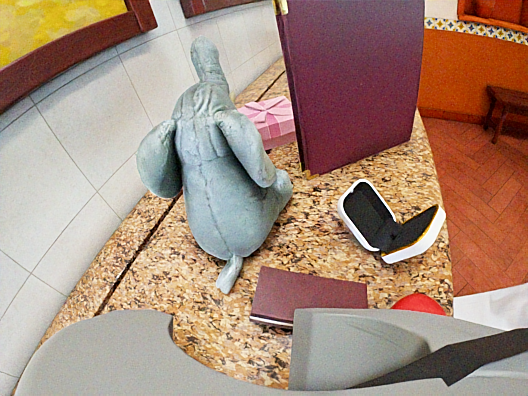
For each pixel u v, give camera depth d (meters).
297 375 0.078
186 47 0.549
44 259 0.298
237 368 0.224
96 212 0.397
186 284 0.319
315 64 0.283
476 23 1.187
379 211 0.309
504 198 1.146
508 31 1.062
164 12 0.453
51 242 0.312
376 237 0.288
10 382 0.196
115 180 0.432
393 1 0.241
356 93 0.329
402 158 0.403
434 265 0.250
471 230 1.094
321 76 0.297
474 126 1.750
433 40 1.489
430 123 1.921
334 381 0.057
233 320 0.268
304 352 0.075
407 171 0.377
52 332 0.281
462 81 1.592
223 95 0.258
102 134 0.389
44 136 0.285
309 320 0.075
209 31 0.616
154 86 0.485
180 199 0.461
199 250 0.359
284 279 0.227
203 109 0.240
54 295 0.312
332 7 0.236
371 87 0.328
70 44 0.261
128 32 0.352
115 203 0.438
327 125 0.353
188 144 0.246
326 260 0.301
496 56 1.265
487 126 1.648
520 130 1.387
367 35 0.270
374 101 0.347
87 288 0.342
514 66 1.215
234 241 0.282
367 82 0.321
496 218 1.078
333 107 0.335
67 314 0.306
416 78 0.337
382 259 0.280
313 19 0.243
